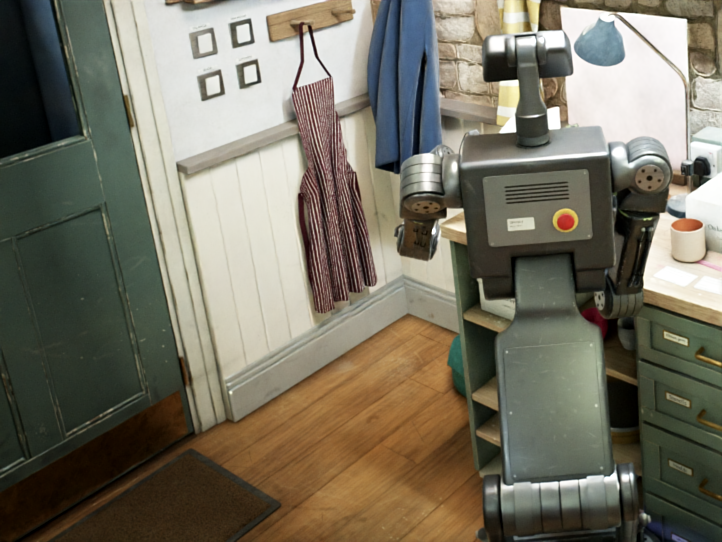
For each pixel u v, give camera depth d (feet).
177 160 9.358
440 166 5.765
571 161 5.455
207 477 9.198
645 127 8.456
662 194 5.801
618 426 7.557
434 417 9.932
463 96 10.638
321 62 10.306
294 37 10.339
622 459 7.397
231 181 9.732
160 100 9.063
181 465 9.399
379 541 8.270
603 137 5.737
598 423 5.534
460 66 10.543
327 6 10.572
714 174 7.910
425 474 9.076
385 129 10.199
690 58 8.565
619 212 5.925
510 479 5.464
